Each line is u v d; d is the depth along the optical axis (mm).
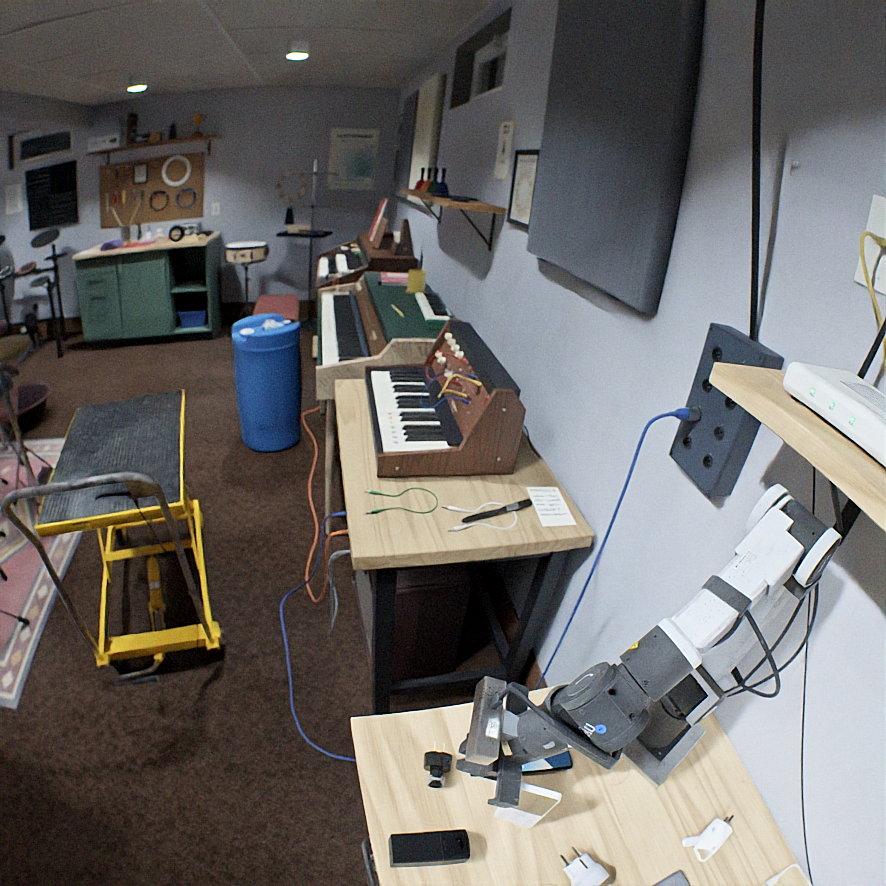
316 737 1250
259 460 2437
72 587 1512
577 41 839
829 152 400
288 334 2234
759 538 377
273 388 2312
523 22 1179
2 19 805
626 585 953
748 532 420
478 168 1734
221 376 3246
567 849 460
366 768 551
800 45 376
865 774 345
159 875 760
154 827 875
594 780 550
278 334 2190
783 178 489
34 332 3464
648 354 869
